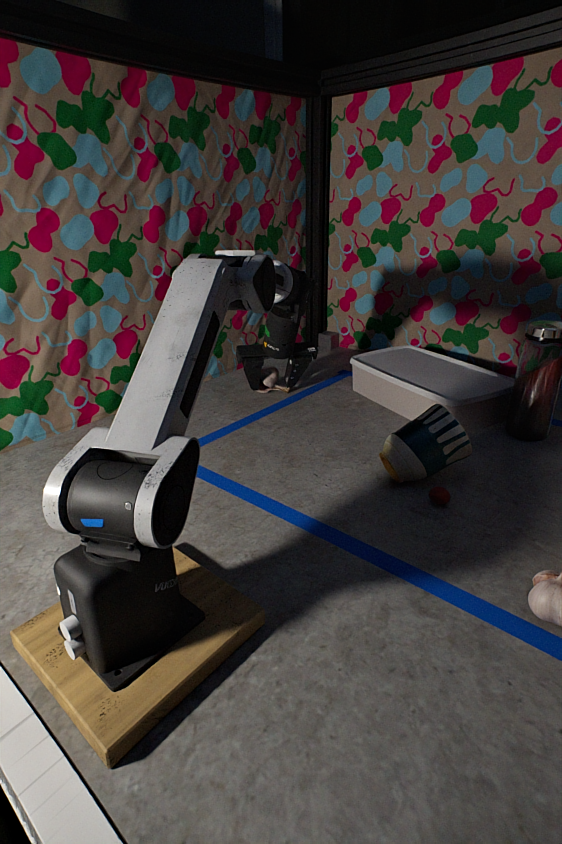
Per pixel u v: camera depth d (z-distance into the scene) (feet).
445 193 3.175
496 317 3.206
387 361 3.070
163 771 1.142
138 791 1.111
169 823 1.058
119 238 2.705
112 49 2.343
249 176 3.269
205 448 2.521
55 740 1.242
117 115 2.551
